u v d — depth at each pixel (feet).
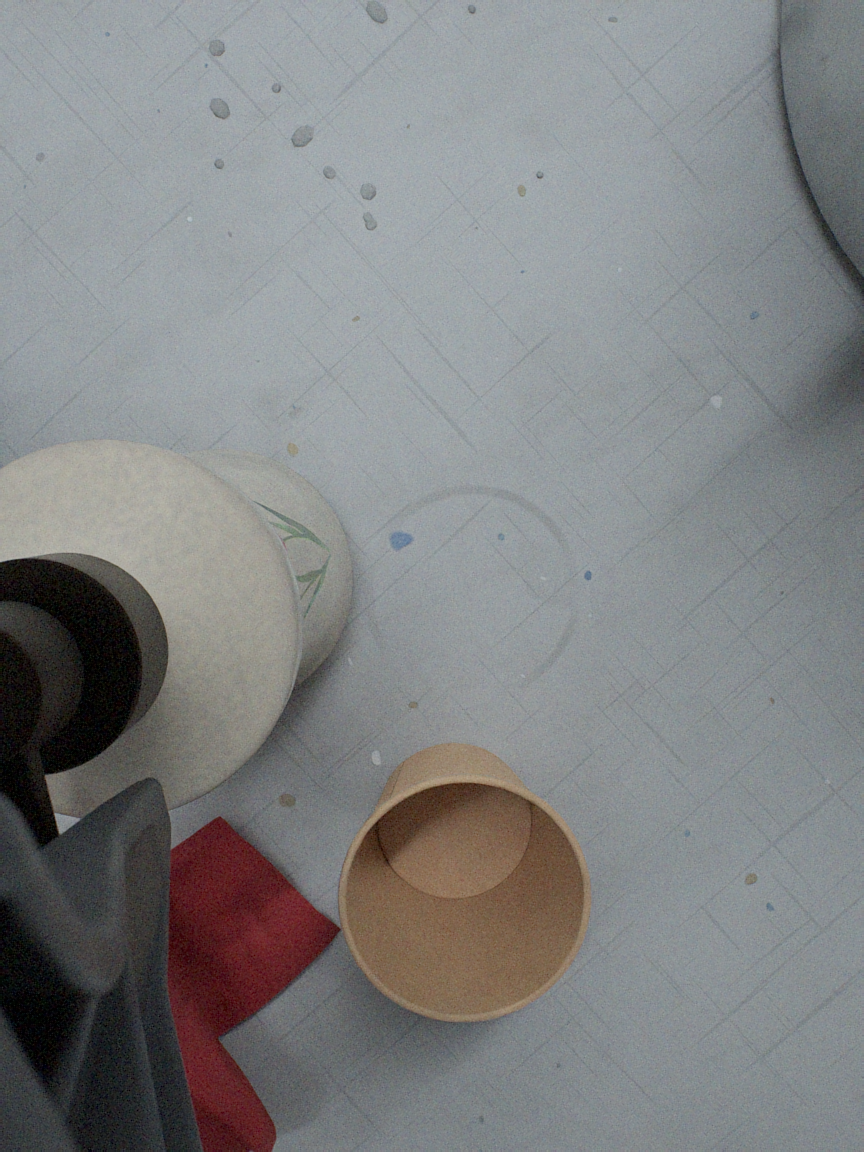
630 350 0.943
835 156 0.844
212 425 0.941
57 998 0.219
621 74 0.925
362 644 0.958
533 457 0.948
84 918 0.249
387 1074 0.987
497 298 0.938
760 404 0.948
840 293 0.942
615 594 0.958
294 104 0.923
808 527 0.957
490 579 0.955
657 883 0.978
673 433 0.949
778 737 0.970
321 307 0.935
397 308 0.937
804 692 0.968
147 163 0.924
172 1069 0.397
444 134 0.927
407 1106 0.990
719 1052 0.991
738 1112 0.996
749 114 0.930
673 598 0.960
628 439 0.948
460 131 0.927
